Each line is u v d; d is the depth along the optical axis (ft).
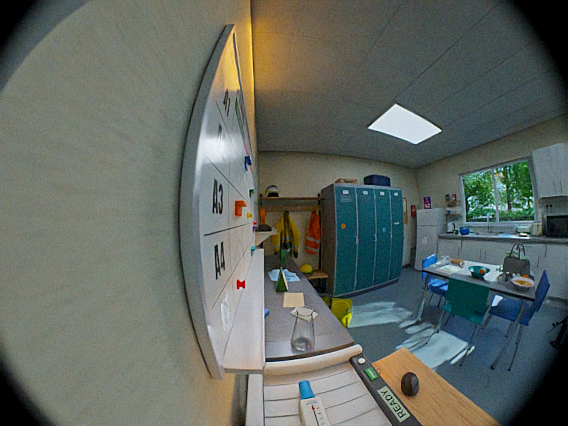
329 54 2.293
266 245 8.052
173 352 0.262
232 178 1.160
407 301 4.753
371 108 4.073
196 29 0.284
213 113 0.608
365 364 0.742
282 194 8.290
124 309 0.165
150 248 0.297
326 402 0.491
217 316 0.591
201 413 0.198
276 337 1.482
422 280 6.057
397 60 1.812
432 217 6.598
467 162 4.261
